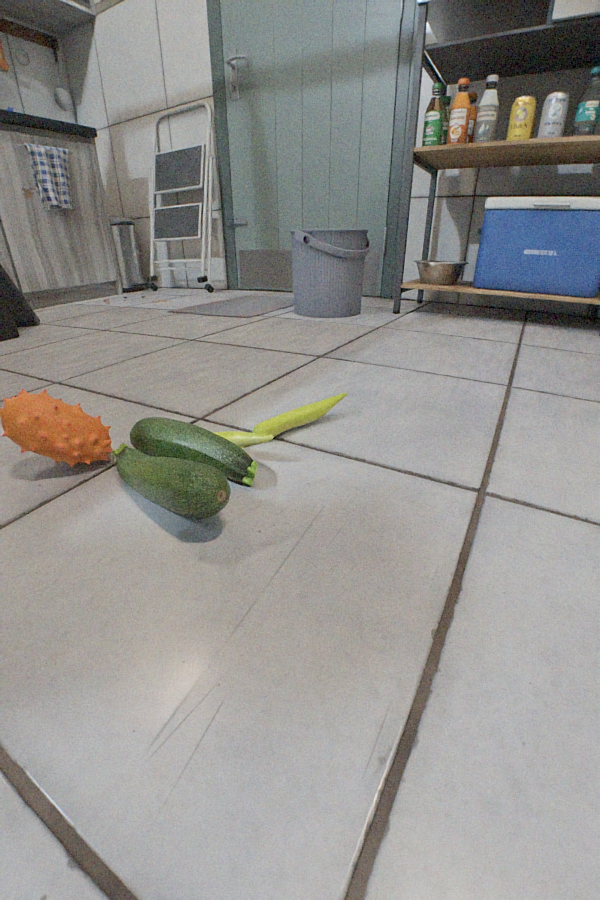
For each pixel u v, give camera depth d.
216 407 0.616
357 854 0.160
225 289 2.195
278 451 0.486
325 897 0.147
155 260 2.352
